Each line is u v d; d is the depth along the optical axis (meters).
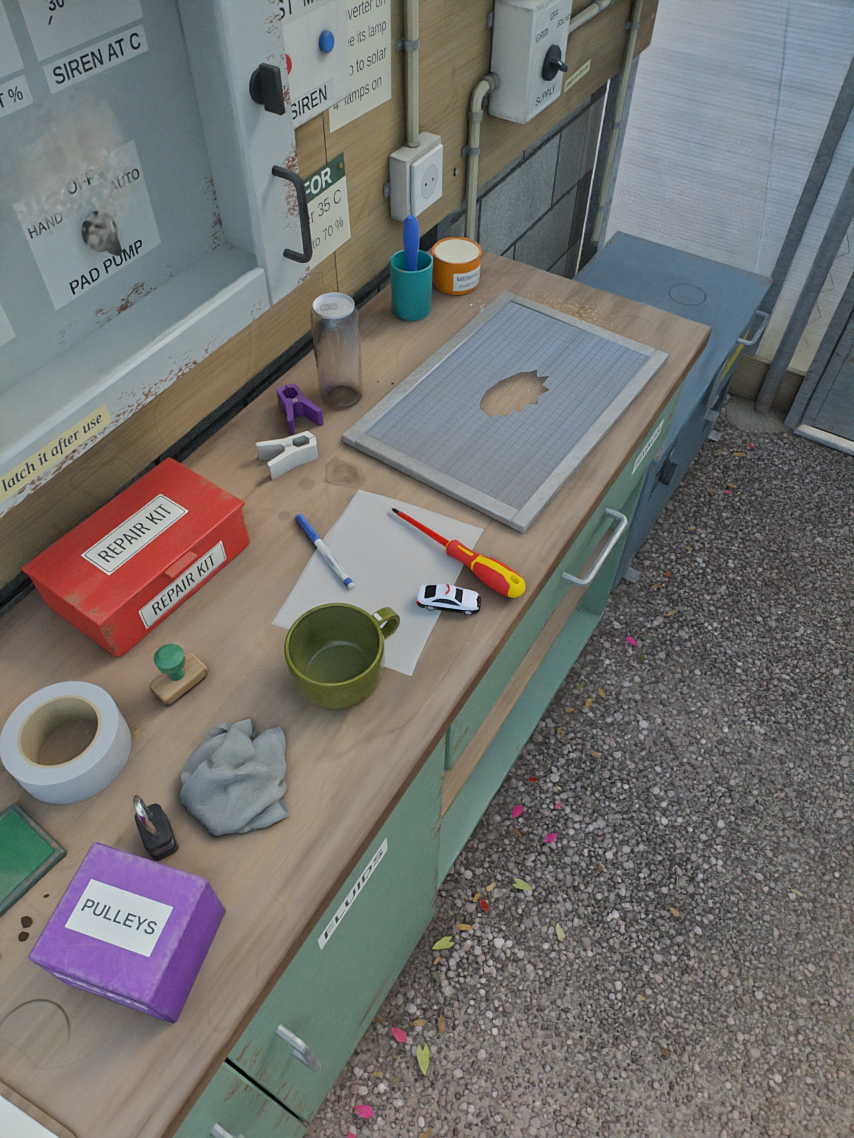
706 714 1.911
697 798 1.783
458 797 1.670
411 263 1.281
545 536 1.052
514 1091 1.444
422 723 0.885
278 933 0.751
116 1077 0.680
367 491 1.099
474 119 1.393
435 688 0.912
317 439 1.162
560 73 1.458
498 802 1.771
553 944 1.595
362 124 1.165
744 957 1.582
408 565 1.020
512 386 1.238
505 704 1.467
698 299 2.105
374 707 0.896
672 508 2.315
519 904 1.636
